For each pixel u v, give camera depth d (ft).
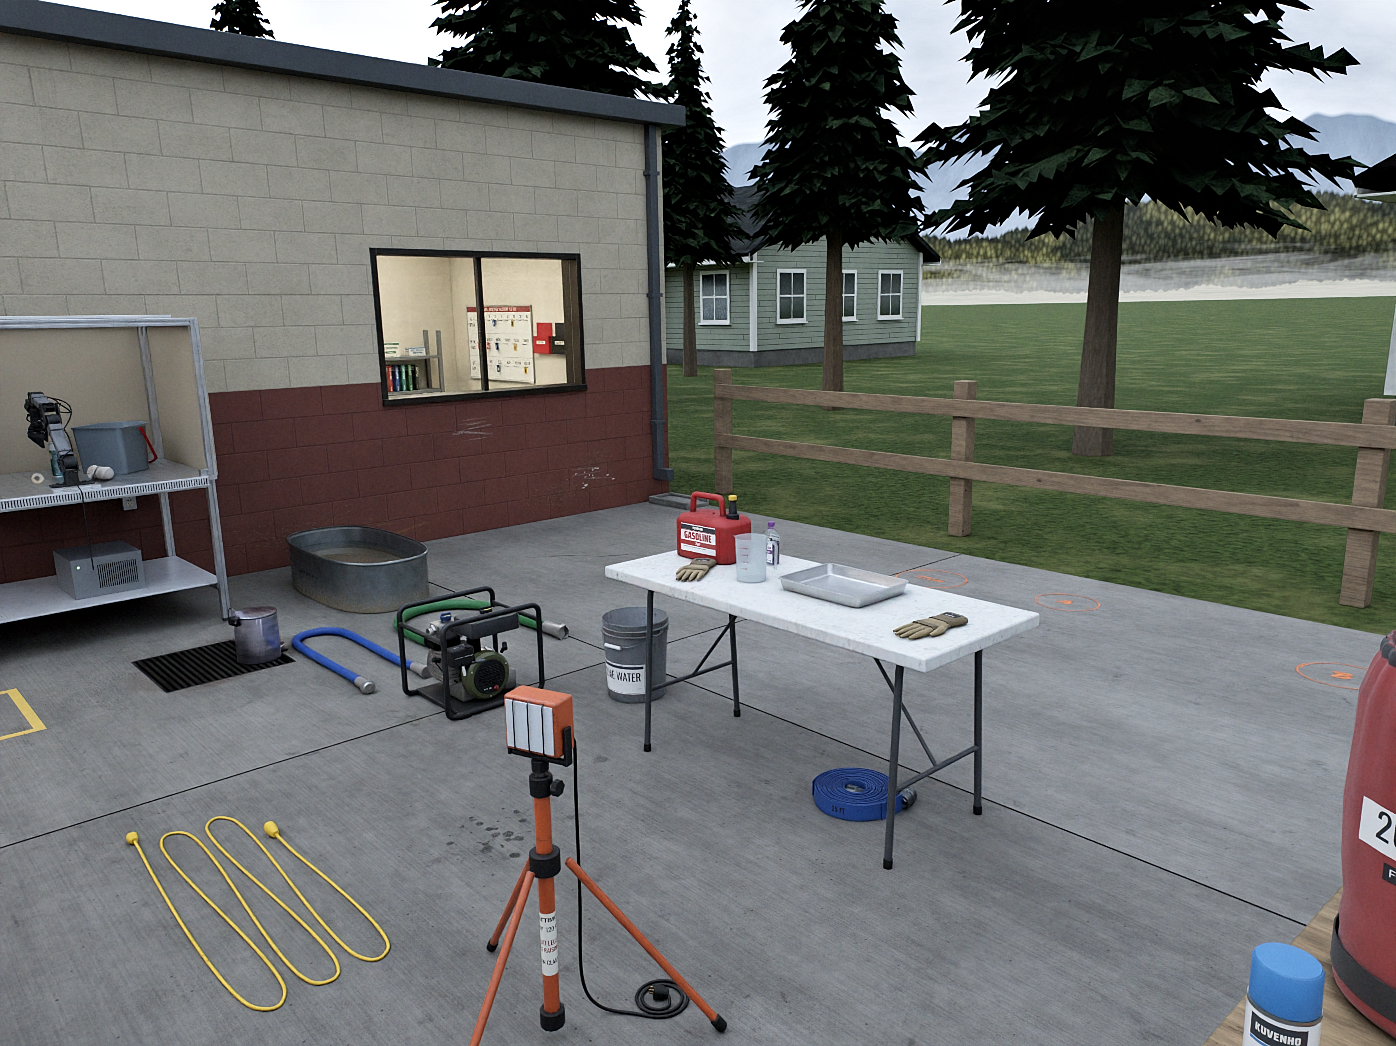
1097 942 9.228
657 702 14.869
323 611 19.679
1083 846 10.820
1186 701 14.631
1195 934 9.337
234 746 13.668
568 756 7.466
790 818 11.472
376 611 19.447
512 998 8.600
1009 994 8.557
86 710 15.030
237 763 13.155
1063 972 8.827
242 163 21.372
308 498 23.302
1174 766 12.627
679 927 9.516
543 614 19.222
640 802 11.897
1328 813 11.473
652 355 29.293
